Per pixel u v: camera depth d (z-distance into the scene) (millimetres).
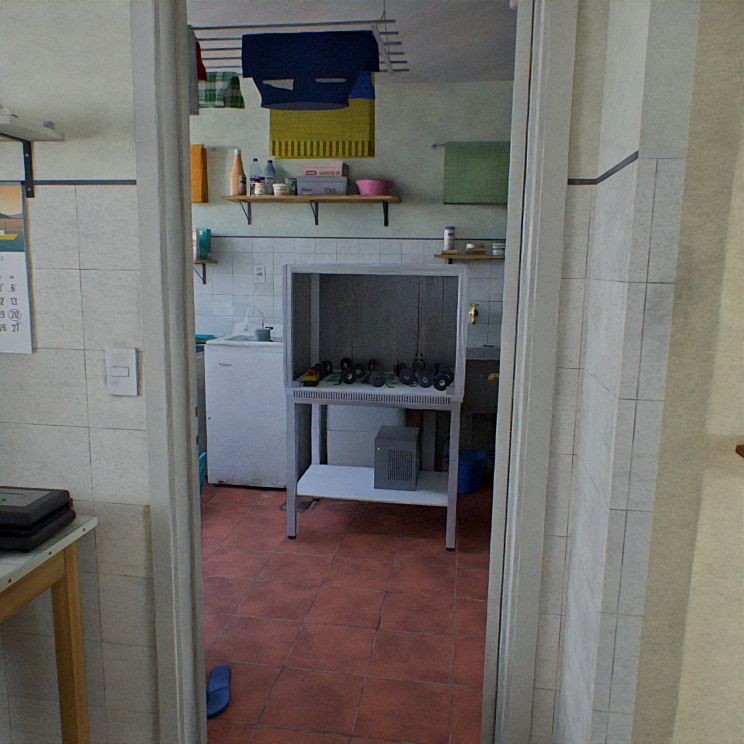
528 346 1455
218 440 4072
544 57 1354
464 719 2049
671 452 1115
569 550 1518
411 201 4309
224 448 4075
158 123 1496
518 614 1550
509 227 1584
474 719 2049
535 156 1408
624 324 1093
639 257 1071
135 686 1756
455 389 3117
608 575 1166
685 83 1019
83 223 1562
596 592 1221
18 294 1609
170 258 1560
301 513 3731
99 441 1651
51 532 1504
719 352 1266
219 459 4092
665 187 1048
